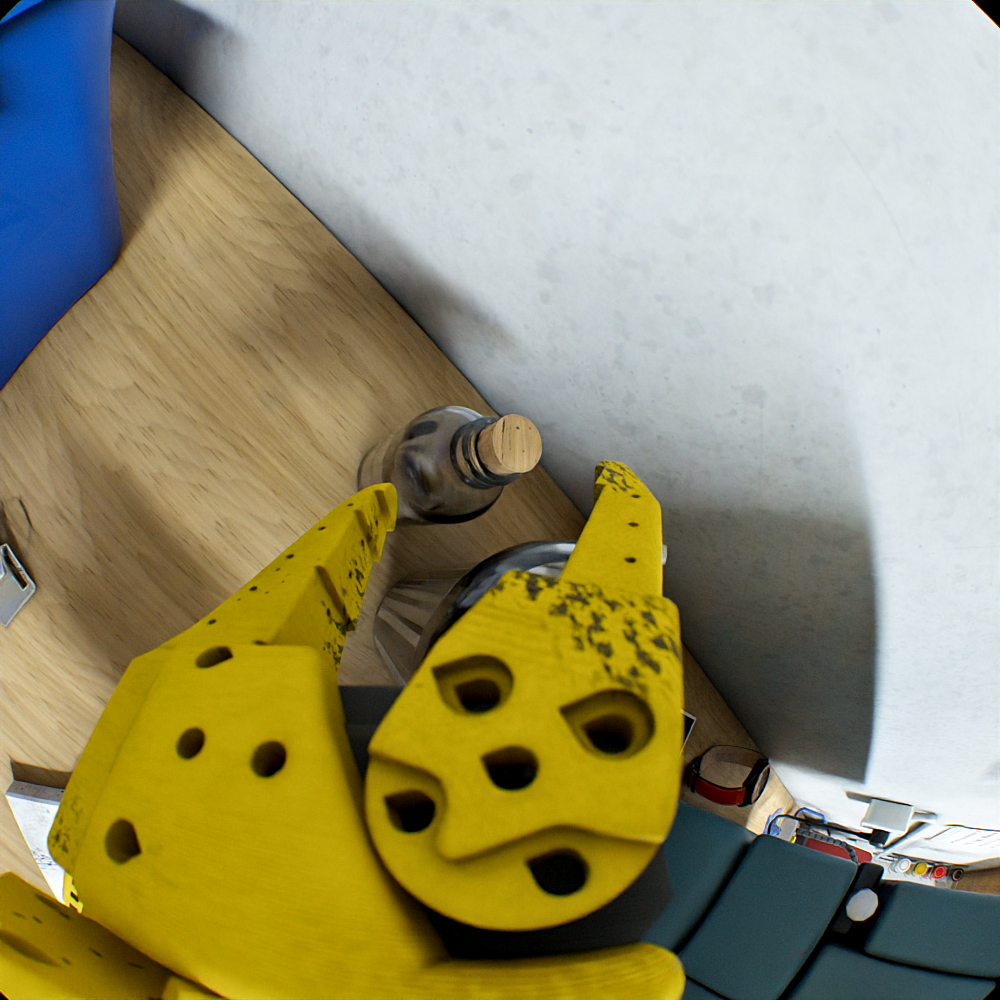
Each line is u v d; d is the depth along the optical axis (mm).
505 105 87
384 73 89
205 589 141
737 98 54
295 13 68
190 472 140
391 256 171
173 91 108
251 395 155
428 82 88
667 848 114
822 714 256
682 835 115
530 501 230
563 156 95
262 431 157
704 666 325
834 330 86
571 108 80
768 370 112
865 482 112
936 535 98
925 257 51
